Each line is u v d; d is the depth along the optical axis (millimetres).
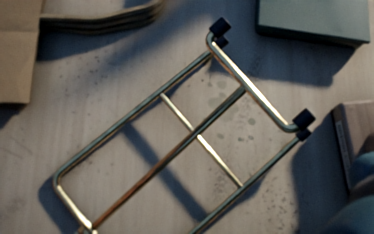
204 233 232
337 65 278
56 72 251
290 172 250
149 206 233
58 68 252
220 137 251
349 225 54
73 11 266
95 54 258
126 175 237
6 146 233
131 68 258
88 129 242
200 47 269
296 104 265
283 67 272
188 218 233
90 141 240
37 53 253
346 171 246
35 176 230
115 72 256
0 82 229
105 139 236
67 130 241
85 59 256
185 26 273
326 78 274
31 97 244
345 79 275
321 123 263
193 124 252
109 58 259
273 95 265
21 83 231
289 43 279
